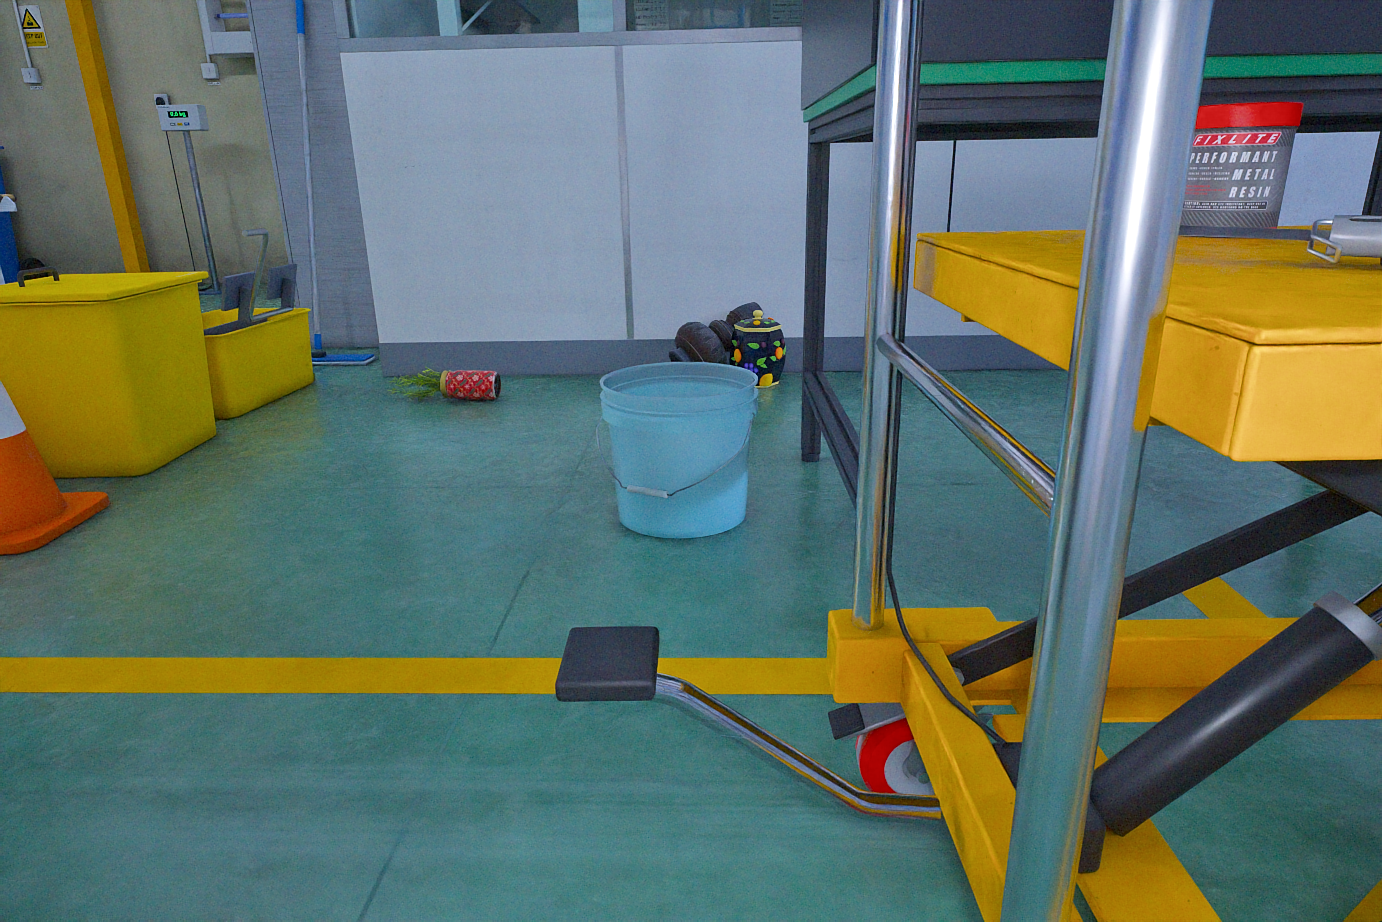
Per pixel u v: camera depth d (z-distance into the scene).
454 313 2.960
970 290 0.623
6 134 5.599
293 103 3.275
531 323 2.963
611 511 1.786
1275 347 0.306
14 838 0.926
